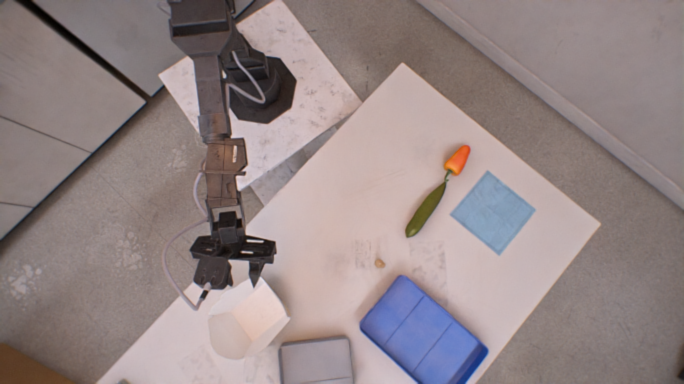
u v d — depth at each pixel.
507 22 1.685
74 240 1.776
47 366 1.676
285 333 0.839
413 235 0.845
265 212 0.889
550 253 0.868
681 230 1.769
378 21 1.975
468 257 0.867
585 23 1.420
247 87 0.927
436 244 0.873
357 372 0.823
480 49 1.928
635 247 1.756
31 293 1.733
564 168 1.826
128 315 1.713
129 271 1.749
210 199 0.563
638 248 1.755
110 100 1.611
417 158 0.910
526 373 1.659
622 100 1.570
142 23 1.467
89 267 1.753
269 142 0.987
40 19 1.187
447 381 0.813
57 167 1.642
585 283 1.727
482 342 0.833
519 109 1.882
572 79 1.672
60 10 1.196
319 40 1.957
